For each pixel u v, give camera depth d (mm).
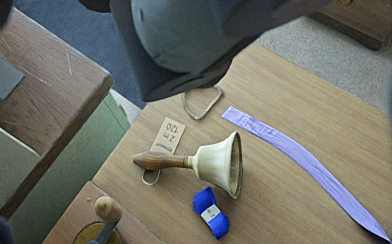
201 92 556
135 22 73
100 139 665
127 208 496
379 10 1342
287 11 51
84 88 580
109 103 636
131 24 79
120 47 1710
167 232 477
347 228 457
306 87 541
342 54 1579
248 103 540
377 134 502
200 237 471
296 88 542
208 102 548
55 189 612
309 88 540
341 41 1606
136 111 1569
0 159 465
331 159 494
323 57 1583
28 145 549
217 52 66
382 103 1470
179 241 471
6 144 461
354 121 513
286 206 475
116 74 1651
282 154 504
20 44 630
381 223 455
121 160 525
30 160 518
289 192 482
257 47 578
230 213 479
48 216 634
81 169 656
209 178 456
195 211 485
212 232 472
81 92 578
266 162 502
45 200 601
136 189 505
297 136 512
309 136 510
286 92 541
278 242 459
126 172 516
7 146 465
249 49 578
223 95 550
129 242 448
